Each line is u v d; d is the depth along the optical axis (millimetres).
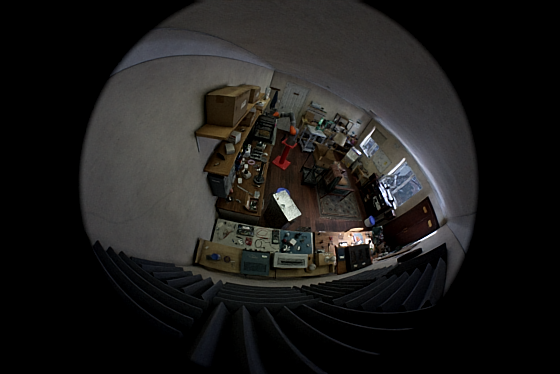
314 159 2684
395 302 67
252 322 119
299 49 286
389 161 2936
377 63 112
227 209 1306
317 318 120
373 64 129
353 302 148
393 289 123
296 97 3667
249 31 156
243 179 1633
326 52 219
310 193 3061
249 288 338
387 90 222
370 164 3857
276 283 673
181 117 369
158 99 193
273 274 858
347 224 2776
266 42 271
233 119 604
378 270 394
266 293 307
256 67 1104
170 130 330
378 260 1159
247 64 796
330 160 2392
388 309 60
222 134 582
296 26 103
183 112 368
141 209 230
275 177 3047
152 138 242
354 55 145
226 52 382
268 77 2372
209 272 628
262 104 2011
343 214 2943
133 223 180
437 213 945
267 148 2220
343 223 2762
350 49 125
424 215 1336
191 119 453
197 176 706
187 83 292
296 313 172
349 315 100
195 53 204
